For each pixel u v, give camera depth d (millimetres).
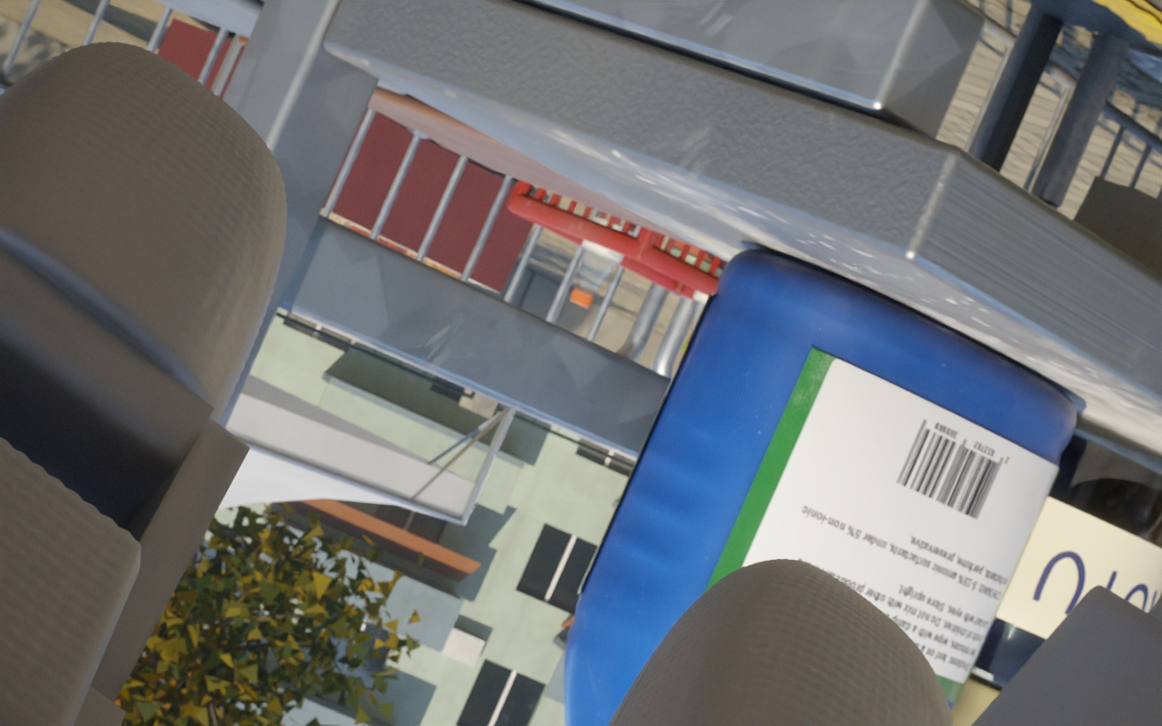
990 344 572
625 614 567
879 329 561
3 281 173
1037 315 505
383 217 5158
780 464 560
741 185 504
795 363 561
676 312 5739
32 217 175
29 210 175
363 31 573
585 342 667
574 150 554
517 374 655
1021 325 505
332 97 590
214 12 3651
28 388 173
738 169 506
